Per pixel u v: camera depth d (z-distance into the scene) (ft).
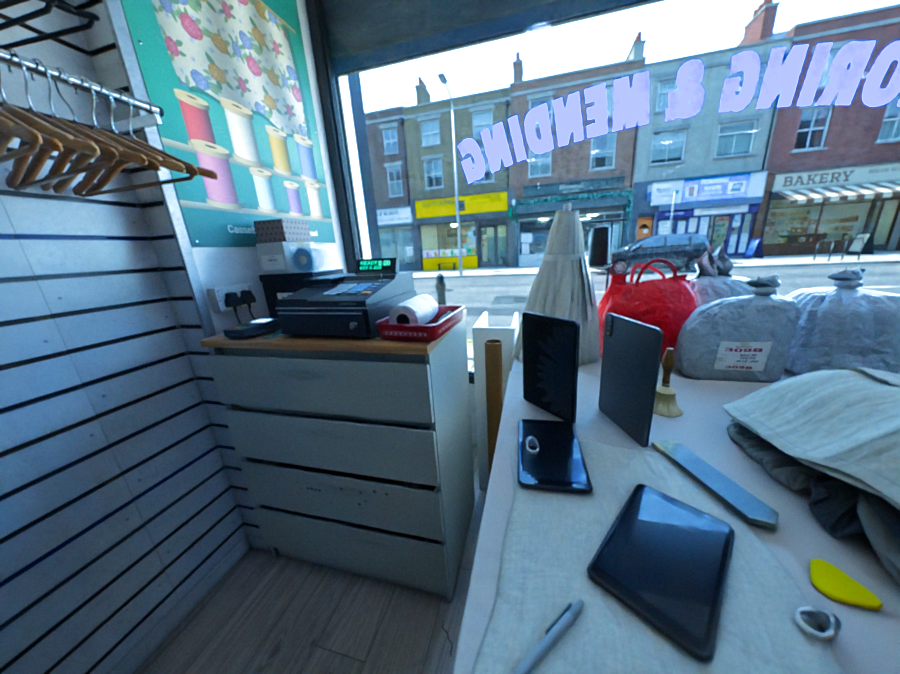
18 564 2.376
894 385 1.488
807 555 1.265
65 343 2.599
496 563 1.307
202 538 3.706
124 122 2.648
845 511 1.352
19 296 2.363
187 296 3.264
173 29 2.995
